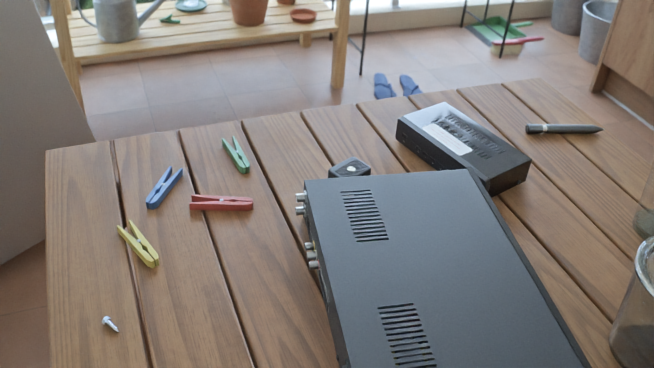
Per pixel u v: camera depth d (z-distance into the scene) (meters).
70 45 1.938
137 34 2.110
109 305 0.568
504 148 0.762
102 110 2.210
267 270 0.620
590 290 0.624
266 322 0.566
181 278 0.603
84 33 2.125
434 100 0.925
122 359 0.521
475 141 0.770
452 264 0.577
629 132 2.338
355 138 0.826
